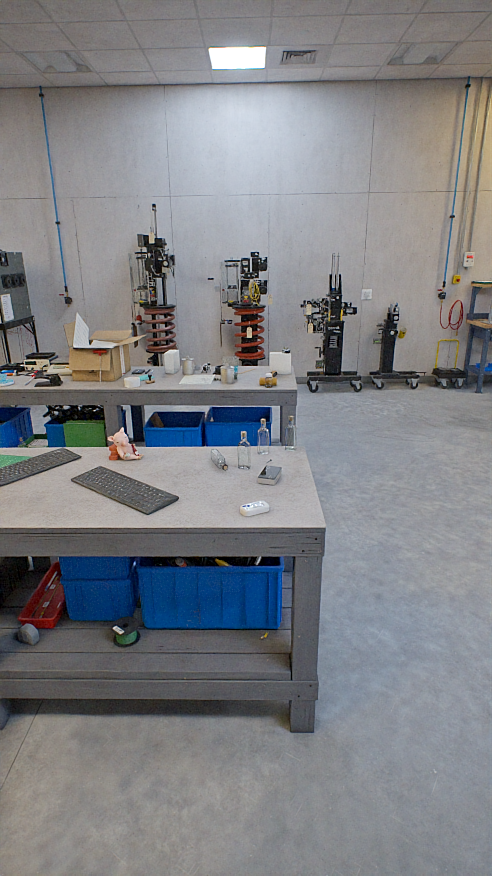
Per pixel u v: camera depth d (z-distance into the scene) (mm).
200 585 1898
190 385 3299
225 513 1646
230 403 3232
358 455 4435
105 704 1993
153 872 1446
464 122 5791
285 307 6595
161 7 3992
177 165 6051
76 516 1641
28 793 1665
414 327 6650
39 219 6289
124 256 6418
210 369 3760
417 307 6561
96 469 1961
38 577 2312
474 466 4172
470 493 3703
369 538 3134
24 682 1800
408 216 6192
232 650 1867
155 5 3959
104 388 3253
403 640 2302
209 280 6498
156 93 5801
